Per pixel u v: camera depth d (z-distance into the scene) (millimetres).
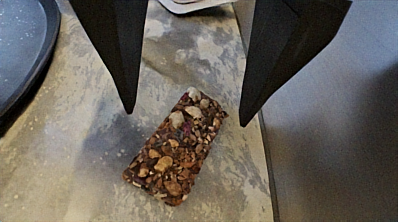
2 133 90
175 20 263
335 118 125
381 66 97
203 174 143
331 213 102
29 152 94
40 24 150
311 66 161
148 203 113
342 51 131
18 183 82
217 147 163
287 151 161
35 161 93
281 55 82
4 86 104
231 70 244
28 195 81
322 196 114
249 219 134
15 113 100
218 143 166
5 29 129
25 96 111
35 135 101
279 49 82
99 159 115
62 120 117
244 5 359
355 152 103
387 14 98
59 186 93
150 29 223
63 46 152
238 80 236
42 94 119
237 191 146
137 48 106
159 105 163
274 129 185
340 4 61
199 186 135
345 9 62
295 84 176
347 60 125
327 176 117
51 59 138
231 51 274
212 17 324
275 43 86
